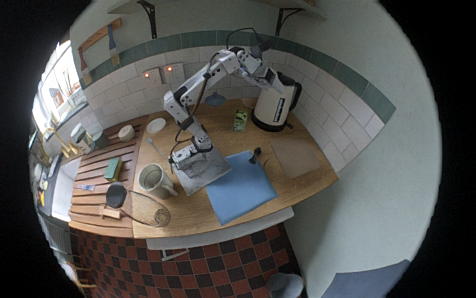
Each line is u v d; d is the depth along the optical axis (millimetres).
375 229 205
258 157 453
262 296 629
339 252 364
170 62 415
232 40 413
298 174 417
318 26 275
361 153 306
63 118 238
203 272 771
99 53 197
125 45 256
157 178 353
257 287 698
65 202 268
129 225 262
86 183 295
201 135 293
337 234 407
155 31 276
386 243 124
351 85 277
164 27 280
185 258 832
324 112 444
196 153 355
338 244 386
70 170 372
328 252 441
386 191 193
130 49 281
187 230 291
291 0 169
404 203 103
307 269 598
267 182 396
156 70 393
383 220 180
